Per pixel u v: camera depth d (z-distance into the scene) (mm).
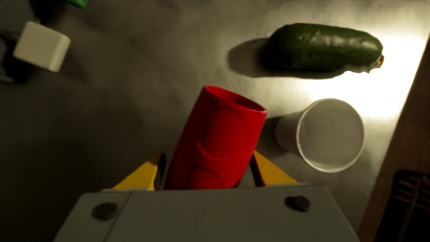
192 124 105
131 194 72
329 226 64
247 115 97
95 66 217
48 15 209
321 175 259
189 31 230
